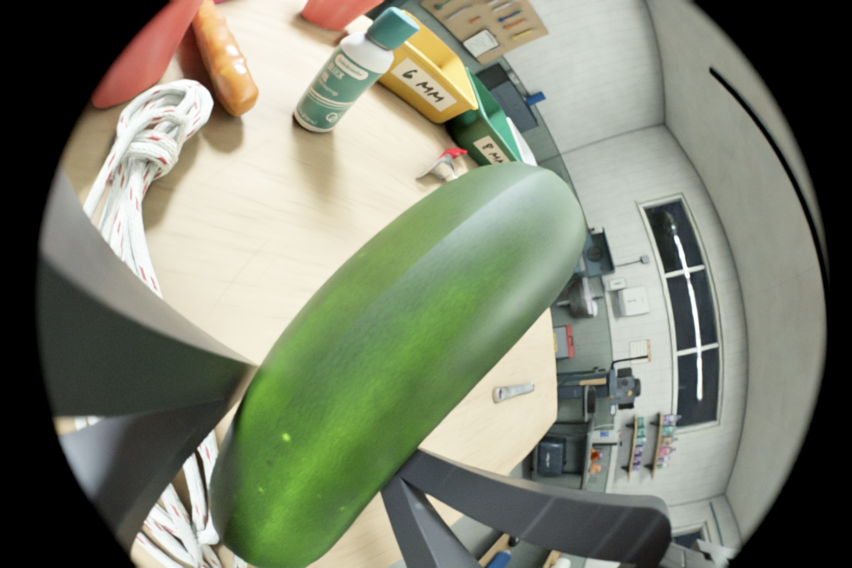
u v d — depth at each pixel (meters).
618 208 2.217
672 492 1.120
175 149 0.052
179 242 0.073
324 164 0.150
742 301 1.020
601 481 1.831
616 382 1.714
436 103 0.249
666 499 1.135
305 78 0.136
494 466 0.250
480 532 1.474
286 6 0.097
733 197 0.835
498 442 0.265
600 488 1.805
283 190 0.124
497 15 0.967
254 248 0.108
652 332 1.853
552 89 1.739
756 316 0.758
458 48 1.392
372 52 0.087
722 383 1.115
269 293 0.112
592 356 2.302
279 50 0.110
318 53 0.146
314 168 0.143
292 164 0.130
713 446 0.950
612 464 1.816
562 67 1.418
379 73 0.106
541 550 1.357
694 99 0.687
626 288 2.122
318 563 0.078
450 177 0.266
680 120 1.174
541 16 0.882
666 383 1.633
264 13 0.078
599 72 1.318
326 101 0.115
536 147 2.707
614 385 1.712
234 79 0.062
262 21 0.082
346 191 0.163
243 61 0.060
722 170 0.853
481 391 0.253
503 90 1.542
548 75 1.567
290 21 0.110
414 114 0.260
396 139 0.221
